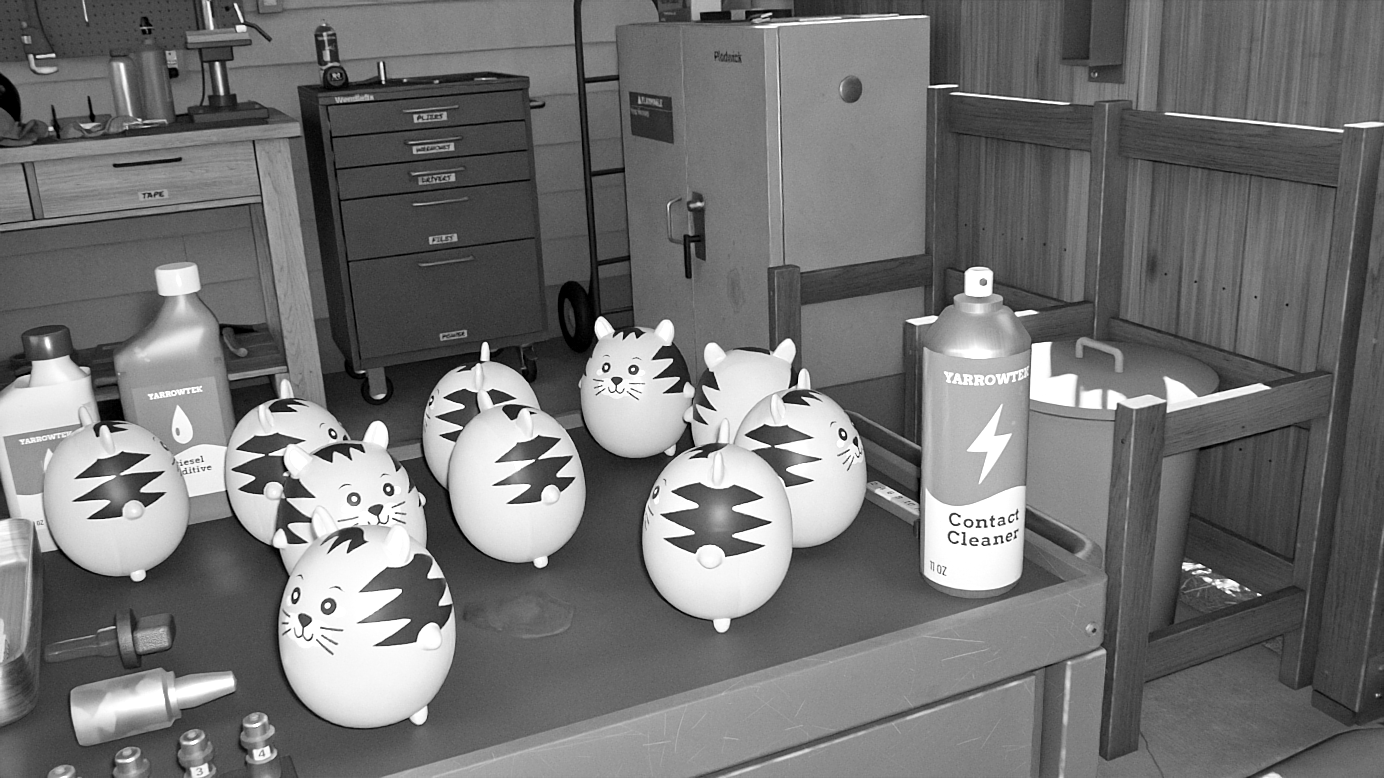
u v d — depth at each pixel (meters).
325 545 0.643
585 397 1.013
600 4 4.173
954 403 0.741
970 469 0.749
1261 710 2.015
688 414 0.956
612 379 0.991
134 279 3.788
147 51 3.324
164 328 0.908
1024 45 2.690
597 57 4.218
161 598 0.830
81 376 0.901
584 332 4.124
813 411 0.822
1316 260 2.097
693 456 0.740
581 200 4.334
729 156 2.887
